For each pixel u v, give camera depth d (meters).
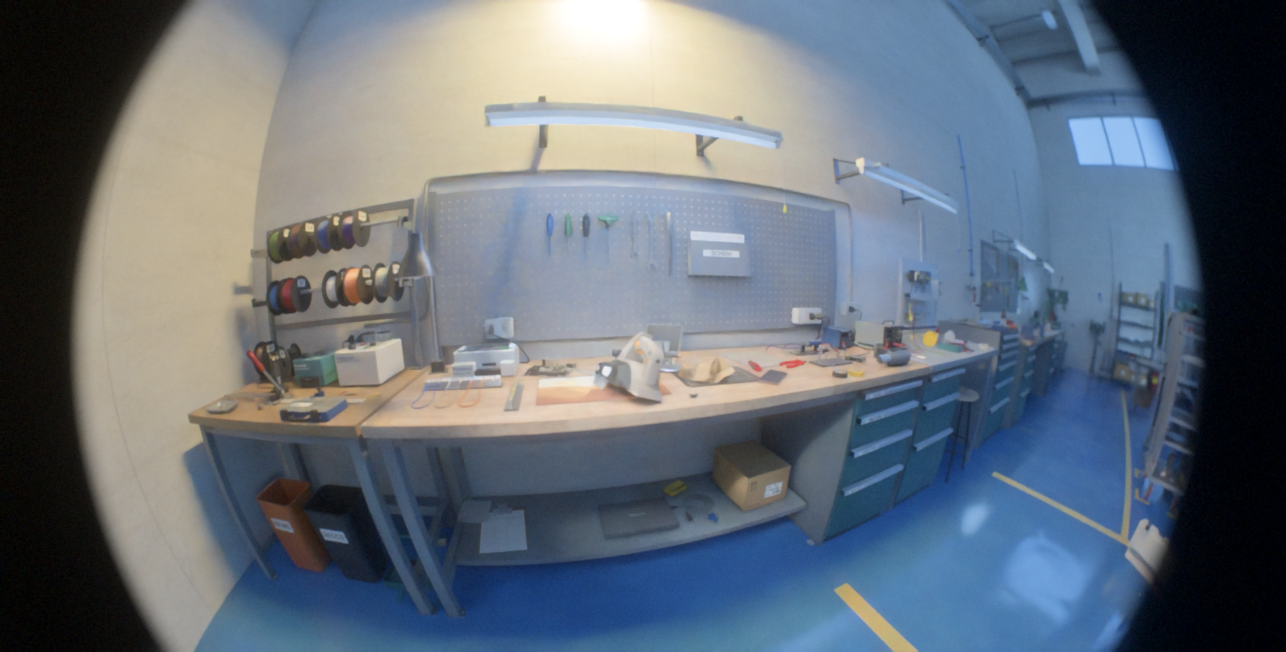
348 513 0.961
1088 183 2.075
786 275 1.800
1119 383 1.792
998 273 2.642
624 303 1.618
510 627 0.995
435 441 0.881
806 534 1.496
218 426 0.594
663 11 1.430
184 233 0.519
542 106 1.055
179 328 0.553
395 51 1.128
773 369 1.372
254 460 1.036
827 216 1.809
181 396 0.545
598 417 0.937
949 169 2.191
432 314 1.338
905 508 1.506
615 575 1.339
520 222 1.443
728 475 1.656
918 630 0.721
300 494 0.966
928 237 2.190
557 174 1.508
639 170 1.574
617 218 1.510
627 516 1.491
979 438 1.869
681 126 1.202
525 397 1.082
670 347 1.363
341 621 0.744
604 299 1.593
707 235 1.647
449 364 1.538
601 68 1.442
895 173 1.484
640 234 1.579
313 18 0.817
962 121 2.207
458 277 1.417
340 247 1.181
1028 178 2.975
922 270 1.856
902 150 1.992
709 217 1.642
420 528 0.908
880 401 1.274
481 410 0.957
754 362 1.433
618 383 1.046
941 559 1.034
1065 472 1.080
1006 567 0.758
